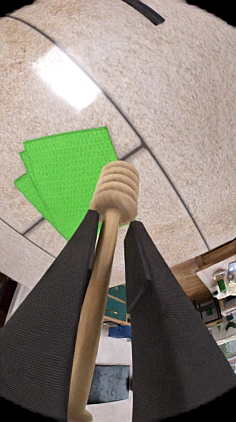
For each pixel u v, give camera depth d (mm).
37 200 414
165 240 498
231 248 1113
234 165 328
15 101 266
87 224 51
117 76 241
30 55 208
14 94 257
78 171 349
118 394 1152
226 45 159
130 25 173
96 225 54
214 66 202
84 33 187
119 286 1801
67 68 232
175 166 345
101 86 254
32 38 183
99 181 75
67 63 226
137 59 219
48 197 396
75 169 346
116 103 273
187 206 412
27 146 324
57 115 289
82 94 264
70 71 236
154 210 425
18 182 380
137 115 285
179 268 1909
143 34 185
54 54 212
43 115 288
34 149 328
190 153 323
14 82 240
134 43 199
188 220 442
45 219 466
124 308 1659
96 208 69
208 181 361
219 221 440
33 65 223
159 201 407
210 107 258
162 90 251
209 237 484
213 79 221
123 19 165
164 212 428
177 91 249
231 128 276
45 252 572
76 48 207
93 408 863
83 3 132
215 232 469
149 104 270
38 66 225
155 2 120
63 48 206
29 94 260
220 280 1270
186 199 398
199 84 233
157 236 487
